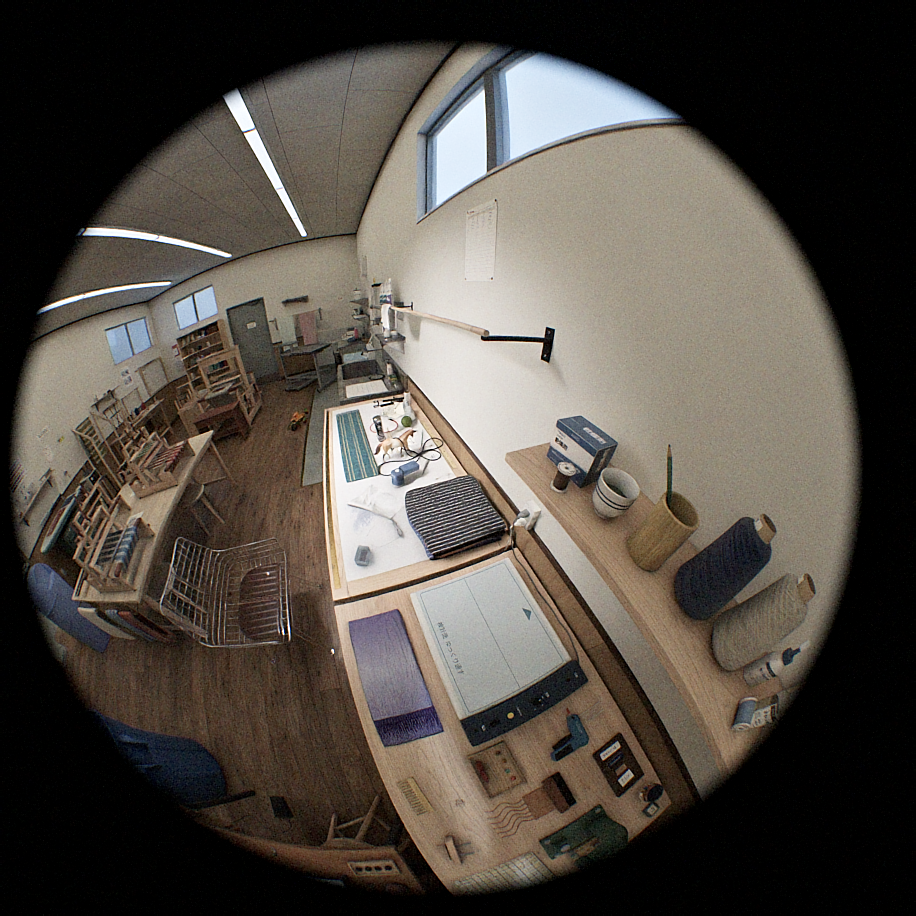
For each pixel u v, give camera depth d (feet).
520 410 2.380
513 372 2.315
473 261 2.253
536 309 1.731
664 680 0.916
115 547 1.807
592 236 0.952
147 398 8.919
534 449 1.582
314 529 6.122
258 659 3.327
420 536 2.964
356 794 1.556
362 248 9.975
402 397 6.145
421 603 2.199
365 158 3.282
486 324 2.488
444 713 1.496
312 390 13.885
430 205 2.950
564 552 2.142
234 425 10.943
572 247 1.137
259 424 10.808
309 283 12.716
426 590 2.308
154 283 5.253
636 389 1.153
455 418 4.051
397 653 1.909
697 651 0.475
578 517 1.131
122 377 6.220
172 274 5.944
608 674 1.530
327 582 4.986
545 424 2.079
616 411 1.344
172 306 8.511
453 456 4.310
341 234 11.204
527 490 2.581
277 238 8.627
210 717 1.903
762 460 0.469
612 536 1.023
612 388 1.325
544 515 2.369
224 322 11.556
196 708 1.900
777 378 0.310
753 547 0.359
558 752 1.019
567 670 1.537
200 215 2.824
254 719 2.288
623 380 1.225
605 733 1.074
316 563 5.341
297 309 13.540
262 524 6.110
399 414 5.503
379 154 3.177
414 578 2.599
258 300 11.990
